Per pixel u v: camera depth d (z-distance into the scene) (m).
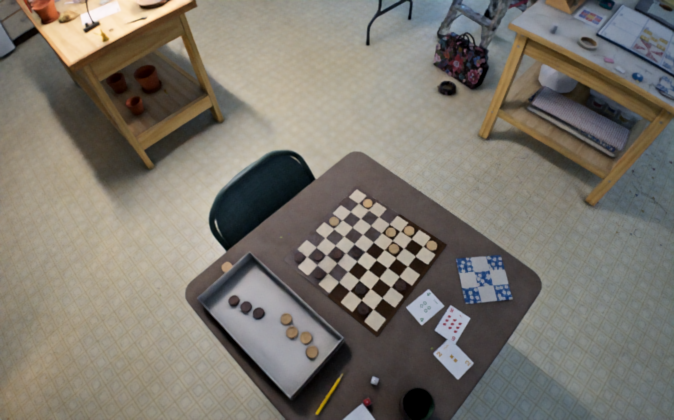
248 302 1.000
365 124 2.394
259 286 1.033
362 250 1.089
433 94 2.542
